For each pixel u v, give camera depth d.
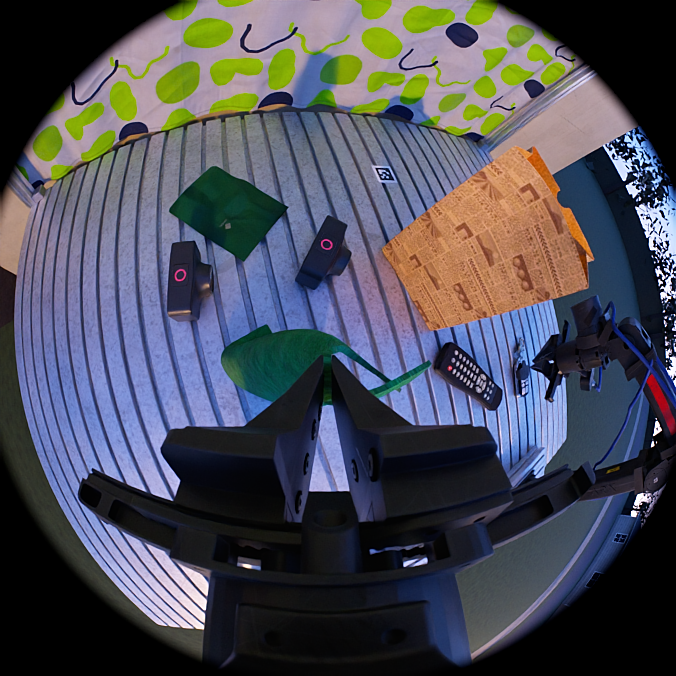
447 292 0.345
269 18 0.159
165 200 0.316
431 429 0.051
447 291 0.344
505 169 0.183
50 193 0.217
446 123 0.538
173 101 0.261
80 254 0.256
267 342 0.207
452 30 0.199
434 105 0.449
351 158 0.431
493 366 0.466
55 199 0.226
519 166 0.170
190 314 0.272
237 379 0.279
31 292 0.206
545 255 0.200
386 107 0.471
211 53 0.202
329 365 0.117
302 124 0.426
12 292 0.528
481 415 0.442
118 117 0.227
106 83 0.129
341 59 0.305
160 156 0.316
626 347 0.201
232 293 0.336
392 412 0.078
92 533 0.177
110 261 0.278
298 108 0.457
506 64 0.258
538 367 0.395
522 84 0.313
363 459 0.065
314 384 0.096
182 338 0.307
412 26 0.198
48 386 0.211
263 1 0.117
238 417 0.317
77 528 0.162
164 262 0.309
